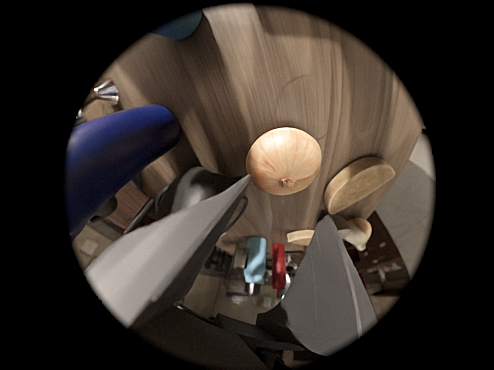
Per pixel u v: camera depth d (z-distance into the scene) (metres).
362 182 0.118
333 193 0.145
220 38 0.054
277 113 0.106
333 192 0.145
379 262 0.683
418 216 0.139
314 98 0.086
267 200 0.215
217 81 0.086
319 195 0.186
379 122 0.079
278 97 0.093
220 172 0.179
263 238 0.371
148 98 0.095
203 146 0.147
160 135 0.094
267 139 0.088
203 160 0.165
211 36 0.052
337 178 0.140
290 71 0.073
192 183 0.113
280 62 0.068
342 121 0.095
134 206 0.249
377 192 0.155
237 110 0.108
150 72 0.071
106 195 0.052
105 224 1.064
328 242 0.053
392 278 0.602
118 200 0.205
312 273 0.051
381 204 0.314
